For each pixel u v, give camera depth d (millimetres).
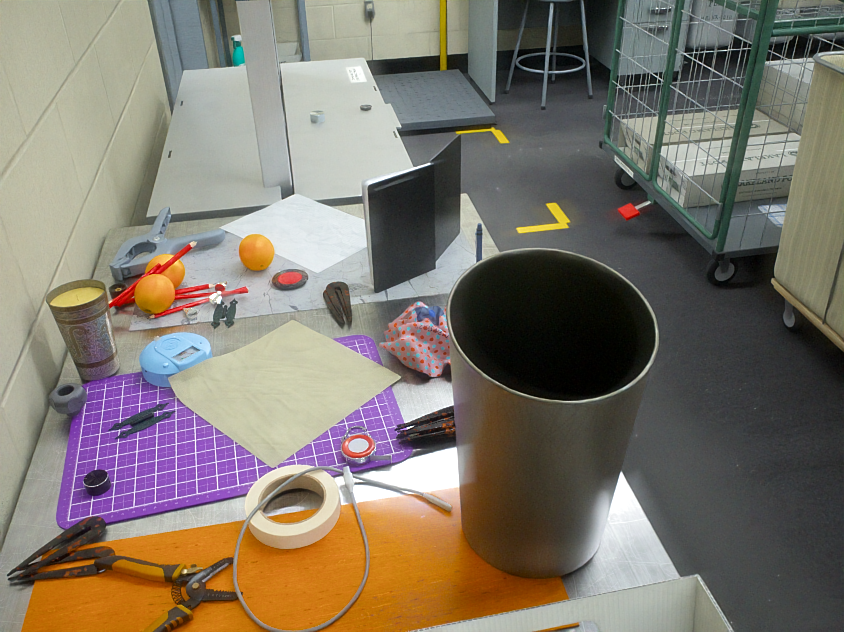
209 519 932
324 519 895
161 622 797
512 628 682
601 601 694
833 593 1752
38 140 1251
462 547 887
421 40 4991
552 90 4818
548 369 921
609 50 4699
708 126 3312
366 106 2179
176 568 855
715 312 2713
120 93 1914
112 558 864
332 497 923
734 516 1944
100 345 1134
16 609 832
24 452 1038
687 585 707
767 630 1677
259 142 1680
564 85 4897
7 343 1026
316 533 891
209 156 1902
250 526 903
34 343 1124
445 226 1449
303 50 4837
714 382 2390
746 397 2327
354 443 1013
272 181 1735
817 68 2190
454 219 1487
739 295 2802
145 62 2316
